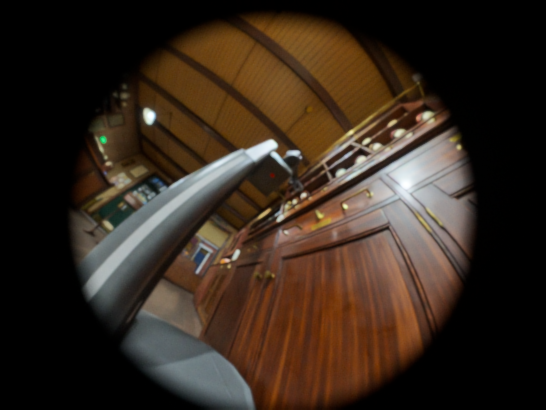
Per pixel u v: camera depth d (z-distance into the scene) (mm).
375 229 222
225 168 317
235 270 741
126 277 94
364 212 271
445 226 102
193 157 2662
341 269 234
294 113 1630
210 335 410
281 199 2881
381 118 926
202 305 1199
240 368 198
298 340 184
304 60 1019
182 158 2911
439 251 97
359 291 173
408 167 213
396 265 147
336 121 1527
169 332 210
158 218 155
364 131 1092
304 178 1791
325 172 1305
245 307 397
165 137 2481
